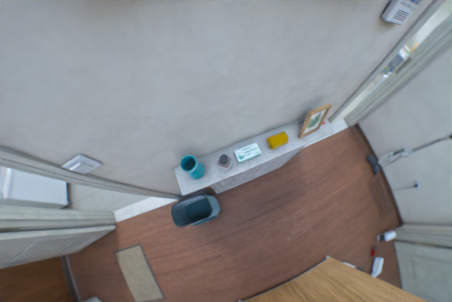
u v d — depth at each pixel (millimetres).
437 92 571
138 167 478
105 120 239
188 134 434
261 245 1252
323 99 571
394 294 382
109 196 1379
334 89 516
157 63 196
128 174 489
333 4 170
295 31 223
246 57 256
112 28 115
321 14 191
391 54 346
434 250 642
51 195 1020
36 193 837
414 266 830
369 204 1325
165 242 1255
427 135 762
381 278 1029
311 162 1487
